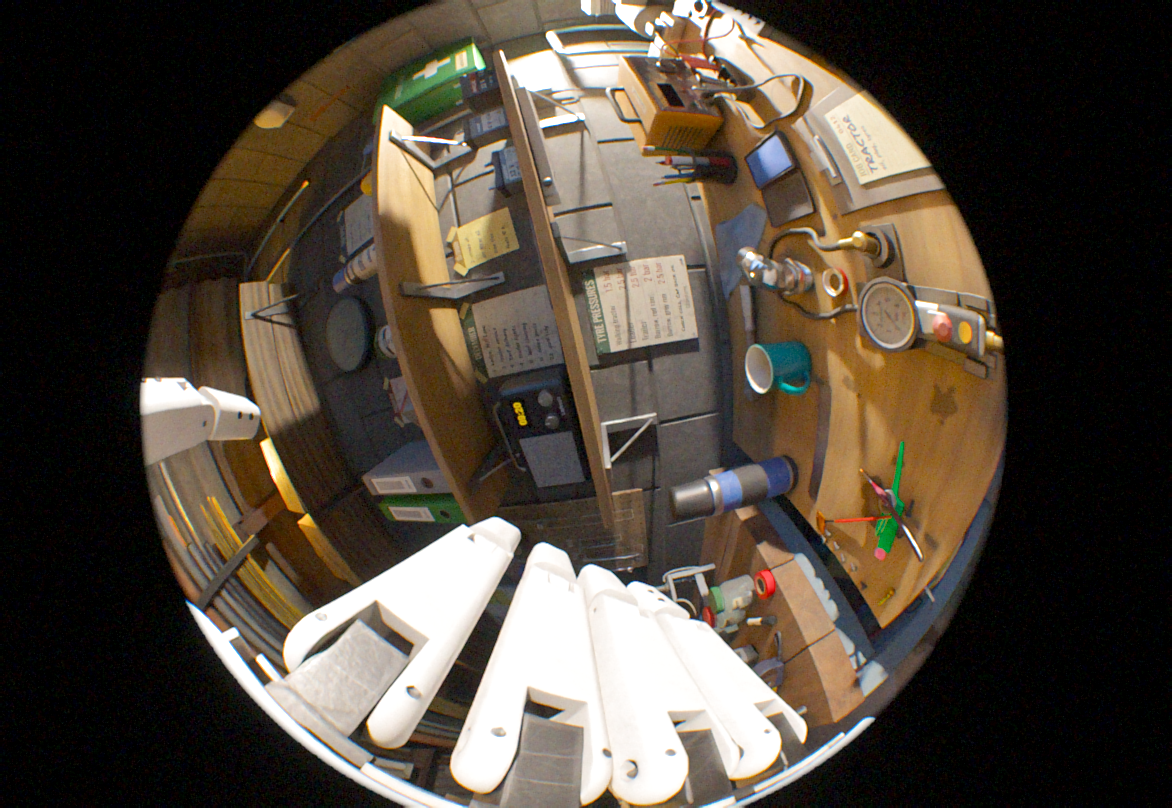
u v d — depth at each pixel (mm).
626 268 534
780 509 465
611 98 248
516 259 544
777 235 263
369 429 744
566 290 383
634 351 607
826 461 277
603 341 599
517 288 570
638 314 571
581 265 543
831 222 151
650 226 496
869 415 181
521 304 580
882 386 153
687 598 985
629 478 733
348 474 811
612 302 565
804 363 292
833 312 208
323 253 520
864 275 138
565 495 768
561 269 370
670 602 65
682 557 859
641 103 226
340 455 789
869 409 181
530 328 599
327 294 578
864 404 189
